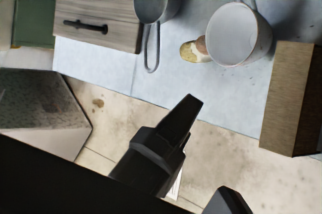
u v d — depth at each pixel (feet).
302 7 2.072
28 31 6.064
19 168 0.274
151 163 1.437
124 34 2.902
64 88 8.447
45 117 7.569
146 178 1.413
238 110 2.323
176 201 6.555
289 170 5.249
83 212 0.267
